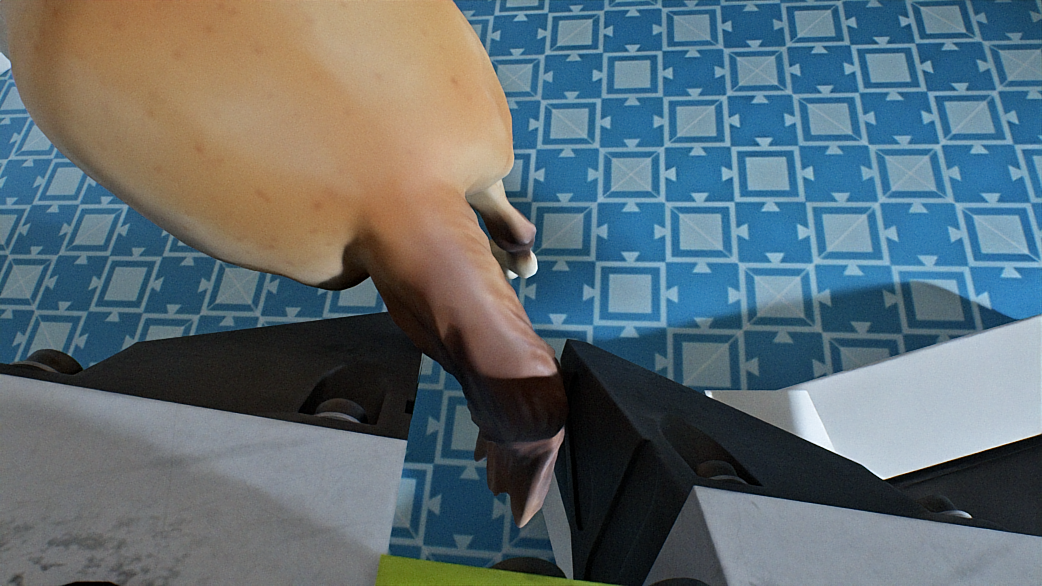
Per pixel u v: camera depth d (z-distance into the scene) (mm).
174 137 70
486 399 94
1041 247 287
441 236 79
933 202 303
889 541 60
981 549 62
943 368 249
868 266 294
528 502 144
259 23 68
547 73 369
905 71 337
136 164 72
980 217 297
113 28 66
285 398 64
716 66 355
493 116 85
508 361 89
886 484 77
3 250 368
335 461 52
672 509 64
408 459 285
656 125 343
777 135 330
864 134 324
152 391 58
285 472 50
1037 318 255
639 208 323
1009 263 285
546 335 301
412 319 90
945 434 238
